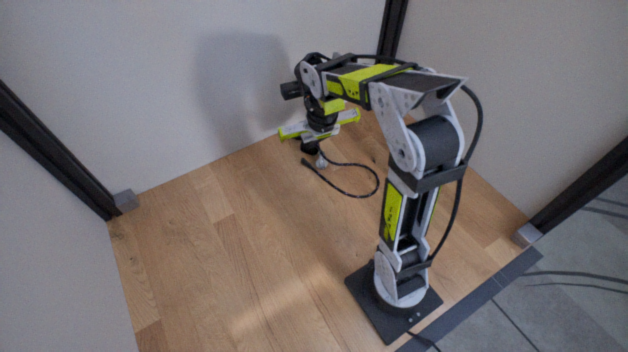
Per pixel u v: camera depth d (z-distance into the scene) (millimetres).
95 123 617
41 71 513
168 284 668
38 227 474
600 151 564
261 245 717
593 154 575
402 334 594
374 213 763
